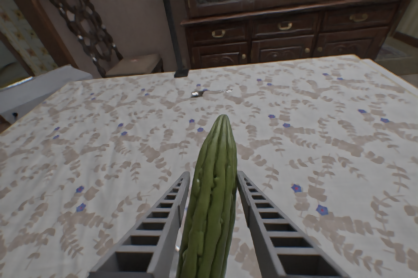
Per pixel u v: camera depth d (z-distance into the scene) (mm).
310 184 343
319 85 591
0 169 485
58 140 549
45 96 1152
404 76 1881
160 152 456
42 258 305
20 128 629
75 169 450
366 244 263
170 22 655
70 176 434
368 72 613
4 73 3007
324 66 684
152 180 395
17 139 581
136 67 1636
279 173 368
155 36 1812
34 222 357
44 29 1381
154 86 742
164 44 1857
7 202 401
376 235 270
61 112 678
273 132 458
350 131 428
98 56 1605
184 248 124
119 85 794
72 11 1411
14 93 1220
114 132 543
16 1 1268
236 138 459
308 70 677
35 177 447
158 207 97
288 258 63
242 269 260
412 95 496
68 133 570
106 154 476
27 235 339
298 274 65
